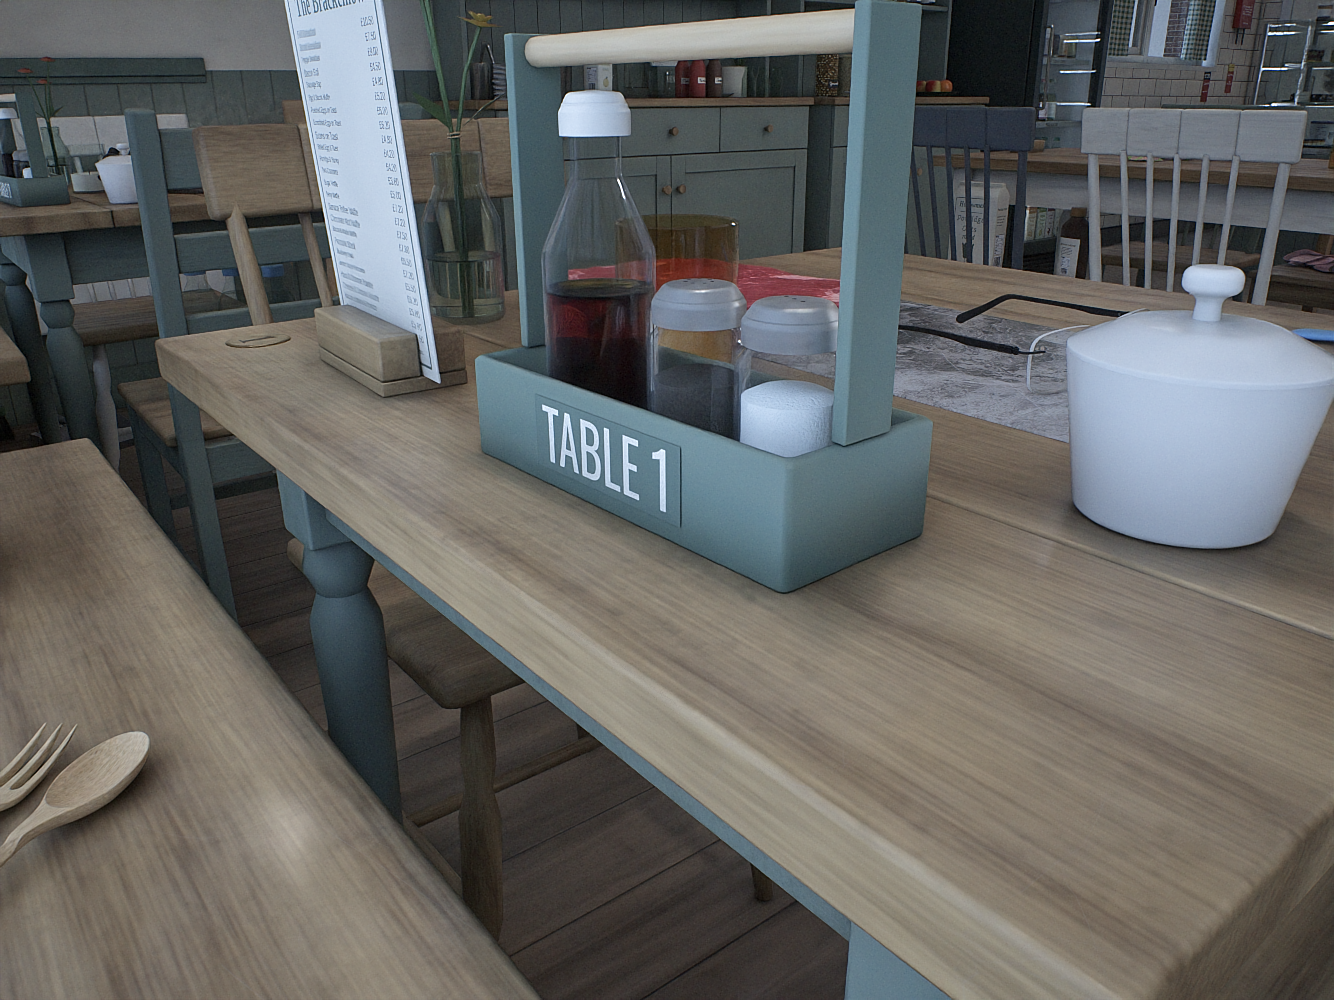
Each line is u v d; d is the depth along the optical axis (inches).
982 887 8.05
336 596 28.54
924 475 14.09
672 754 10.85
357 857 15.65
